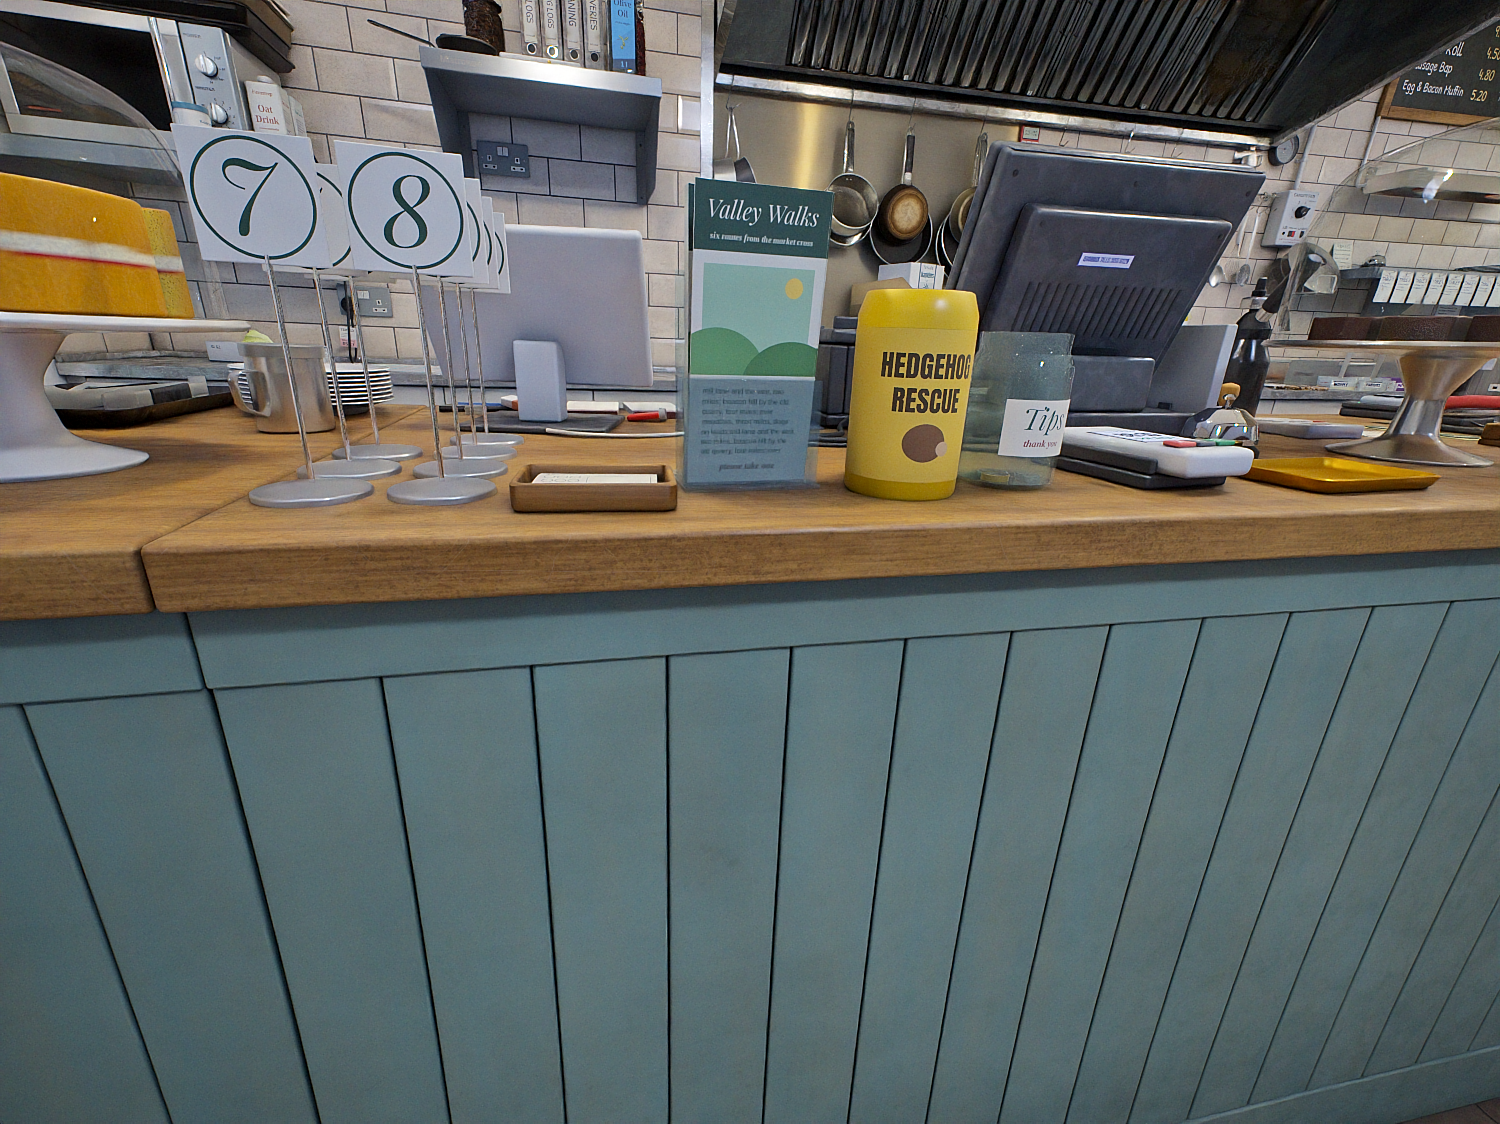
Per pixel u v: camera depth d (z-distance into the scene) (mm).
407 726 448
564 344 794
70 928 442
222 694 414
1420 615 639
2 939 434
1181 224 820
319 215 411
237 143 393
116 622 384
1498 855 809
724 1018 609
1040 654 552
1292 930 768
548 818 497
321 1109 538
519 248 713
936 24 2295
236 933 470
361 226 418
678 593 456
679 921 559
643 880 536
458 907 504
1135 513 502
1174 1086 822
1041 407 536
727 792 526
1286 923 760
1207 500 554
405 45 1926
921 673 531
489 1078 568
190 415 792
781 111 2413
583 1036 577
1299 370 2889
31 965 444
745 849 549
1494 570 634
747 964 593
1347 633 625
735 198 452
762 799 536
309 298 2071
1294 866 728
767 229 467
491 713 458
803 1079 662
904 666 526
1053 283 838
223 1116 518
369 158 408
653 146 1903
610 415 892
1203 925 727
